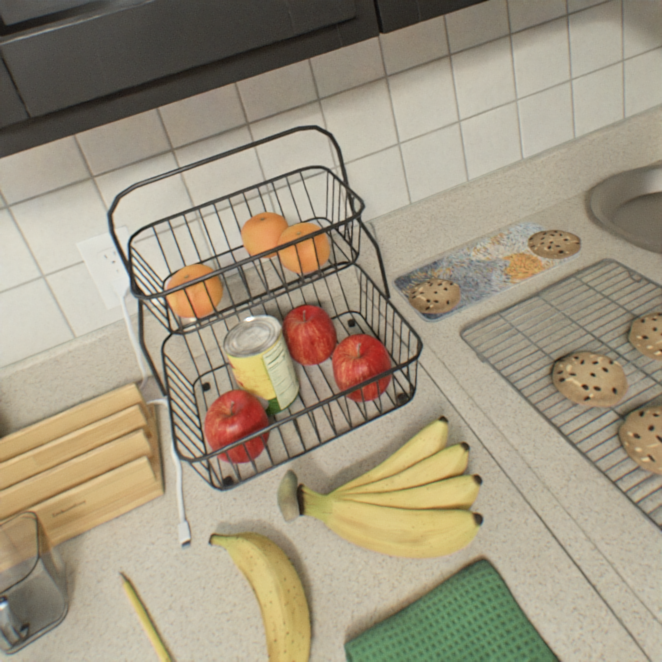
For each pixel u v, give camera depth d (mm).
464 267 932
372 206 931
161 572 597
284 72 811
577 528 540
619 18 973
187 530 626
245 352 705
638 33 997
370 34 511
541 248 914
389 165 917
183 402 738
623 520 537
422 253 973
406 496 563
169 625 549
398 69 868
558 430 617
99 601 586
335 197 903
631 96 1038
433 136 927
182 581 584
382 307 894
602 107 1024
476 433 656
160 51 439
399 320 858
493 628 476
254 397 688
